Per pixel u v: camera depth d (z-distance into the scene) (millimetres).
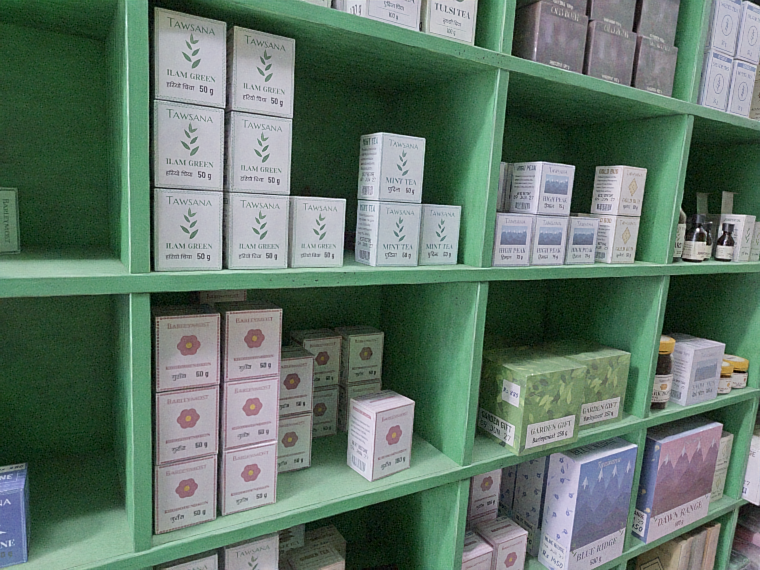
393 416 739
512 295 1154
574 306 1151
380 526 1007
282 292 880
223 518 633
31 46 656
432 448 846
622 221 922
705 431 1150
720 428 1183
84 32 660
